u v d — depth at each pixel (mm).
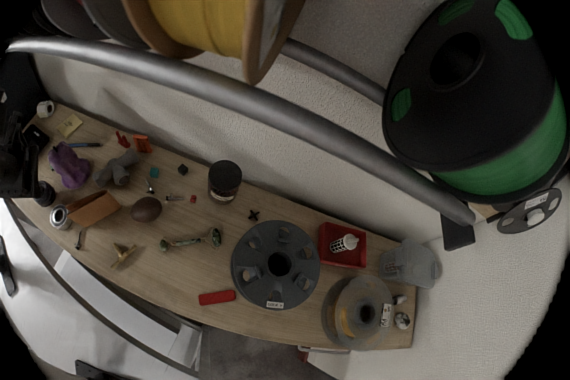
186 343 787
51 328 234
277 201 555
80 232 338
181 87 120
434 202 149
